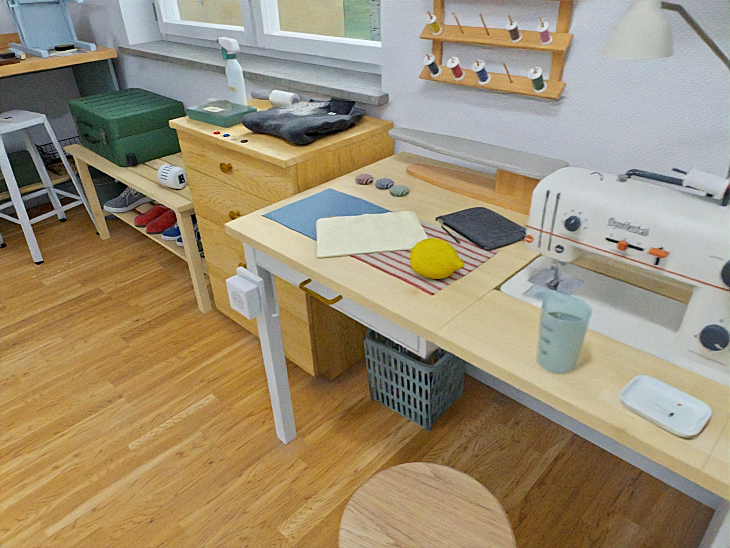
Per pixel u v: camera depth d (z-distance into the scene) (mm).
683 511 1387
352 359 1905
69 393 1855
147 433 1686
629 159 1191
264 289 1300
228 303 2041
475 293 967
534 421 1663
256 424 1699
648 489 1445
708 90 1035
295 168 1407
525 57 1264
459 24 1293
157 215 2589
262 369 1919
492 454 1564
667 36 819
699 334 758
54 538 1395
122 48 2619
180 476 1543
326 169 1487
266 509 1442
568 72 1208
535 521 1380
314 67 1981
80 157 2479
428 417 1607
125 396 1831
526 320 894
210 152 1661
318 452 1596
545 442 1593
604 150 1222
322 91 1733
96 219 2774
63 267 2607
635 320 882
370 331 1645
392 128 1625
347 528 902
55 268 2602
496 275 1016
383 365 1630
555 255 896
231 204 1702
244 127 1631
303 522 1405
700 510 1387
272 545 1354
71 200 3316
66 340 2111
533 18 1214
